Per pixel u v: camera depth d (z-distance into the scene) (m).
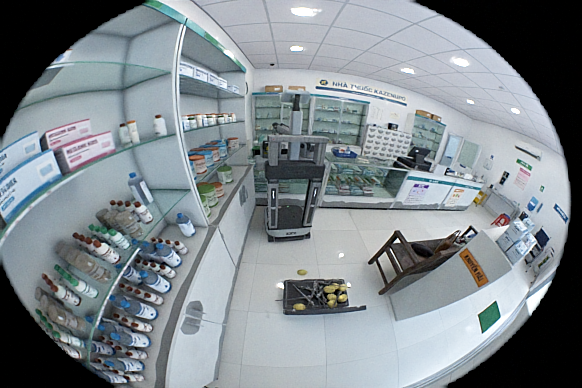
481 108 1.304
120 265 0.424
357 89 2.678
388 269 1.429
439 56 0.523
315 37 0.965
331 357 0.638
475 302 0.683
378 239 1.860
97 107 0.278
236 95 1.163
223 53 0.590
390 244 1.251
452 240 1.013
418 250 1.120
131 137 0.360
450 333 0.492
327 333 0.865
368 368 0.458
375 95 2.717
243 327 0.916
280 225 1.745
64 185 0.250
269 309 1.092
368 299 1.135
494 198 2.240
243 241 1.594
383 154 3.385
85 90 0.172
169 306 0.439
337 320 0.974
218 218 0.978
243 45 1.233
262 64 2.182
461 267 0.533
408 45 0.600
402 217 2.283
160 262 0.607
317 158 1.214
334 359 0.615
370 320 0.928
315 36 0.936
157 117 0.424
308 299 1.087
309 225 1.722
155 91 0.388
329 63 1.925
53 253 0.174
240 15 0.437
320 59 1.773
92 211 0.383
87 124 0.214
